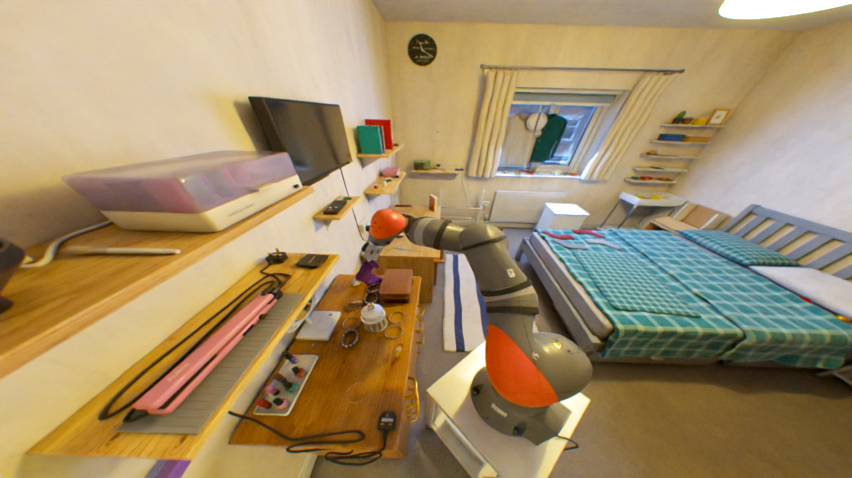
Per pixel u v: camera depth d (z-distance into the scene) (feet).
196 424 1.100
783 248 6.391
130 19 1.271
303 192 1.765
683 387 4.734
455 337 5.645
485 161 8.755
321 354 2.712
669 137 7.911
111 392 1.225
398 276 3.638
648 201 8.816
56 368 1.082
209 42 1.701
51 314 0.672
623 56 6.742
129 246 1.009
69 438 1.052
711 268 5.755
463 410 2.328
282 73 2.481
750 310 4.475
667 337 4.240
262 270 2.140
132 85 1.293
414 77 7.230
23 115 0.962
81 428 1.085
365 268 3.593
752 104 7.192
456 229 2.429
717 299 4.733
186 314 1.642
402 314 3.283
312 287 1.994
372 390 2.373
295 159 2.394
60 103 1.054
